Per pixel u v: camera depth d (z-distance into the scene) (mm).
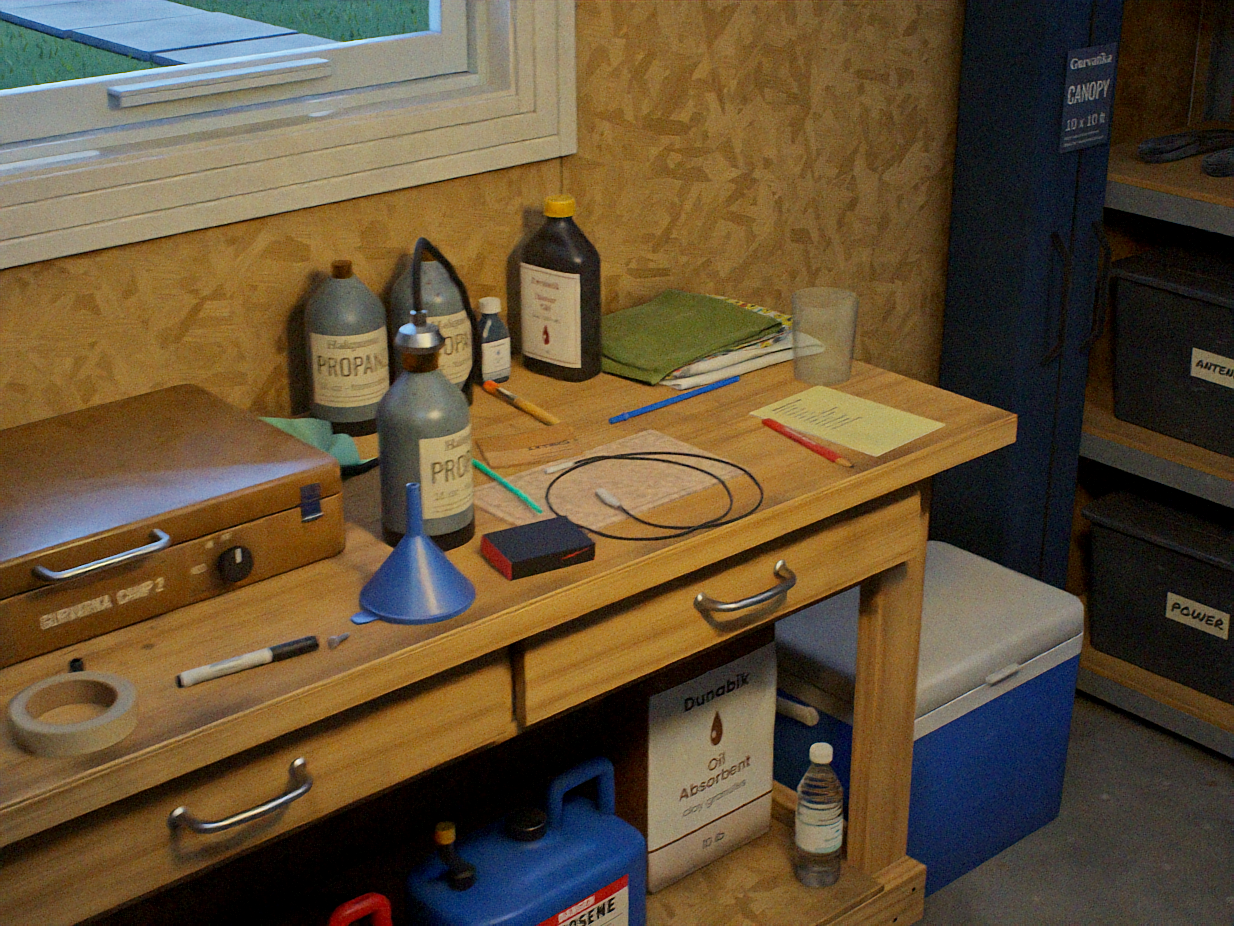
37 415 2119
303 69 2262
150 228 2126
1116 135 3388
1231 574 3182
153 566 1825
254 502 1883
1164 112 3471
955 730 2825
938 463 2277
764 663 2573
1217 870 2991
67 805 1579
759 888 2573
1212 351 3102
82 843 1650
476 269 2484
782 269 2889
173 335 2206
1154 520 3321
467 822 2720
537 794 2789
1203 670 3292
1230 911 2892
